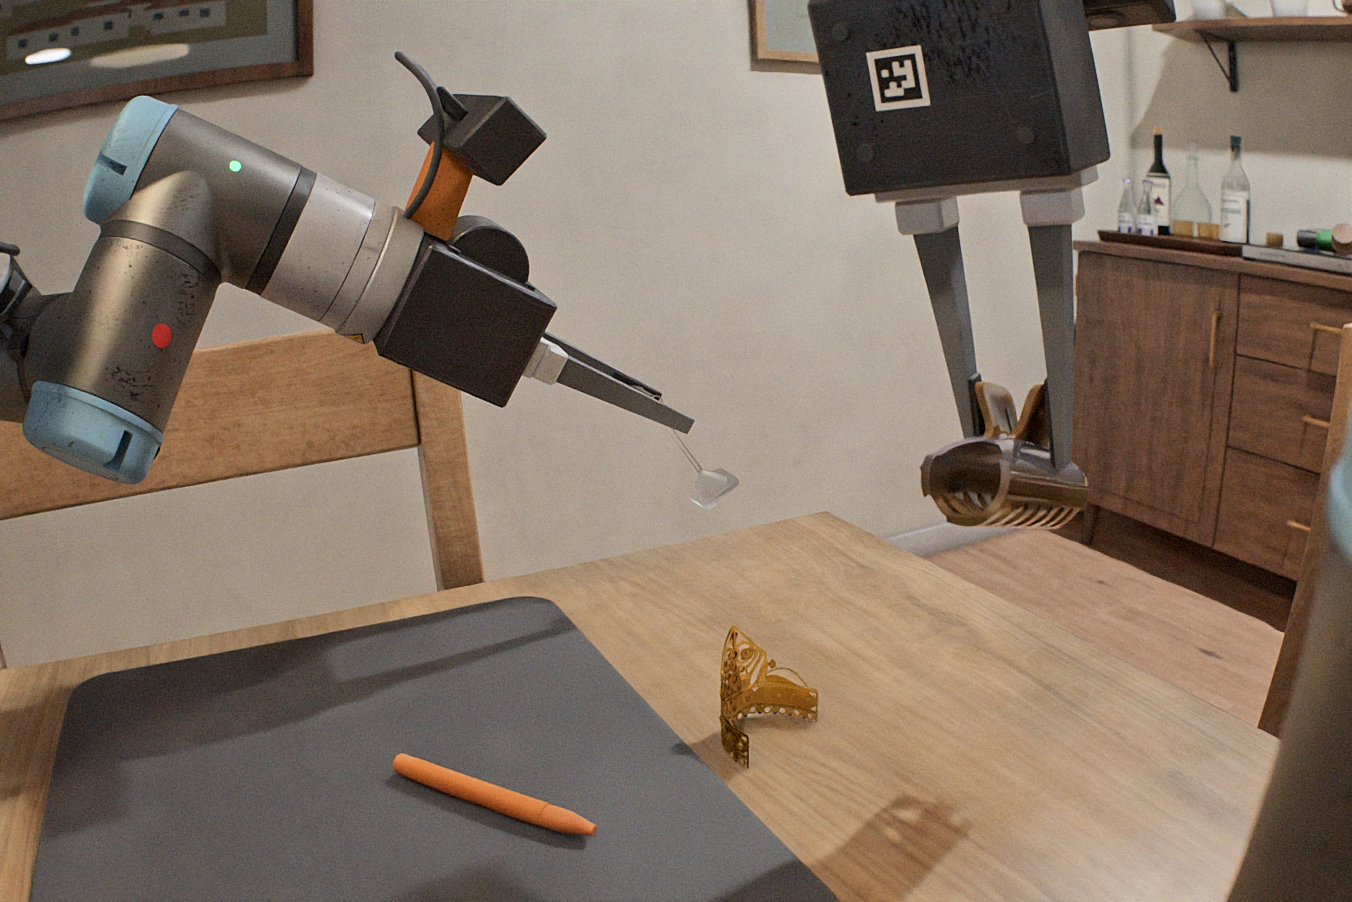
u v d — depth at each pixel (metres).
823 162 2.071
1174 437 2.108
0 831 0.292
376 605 0.517
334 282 0.391
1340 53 1.797
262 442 0.593
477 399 1.856
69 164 1.382
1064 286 0.285
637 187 1.893
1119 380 2.245
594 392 0.461
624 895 0.286
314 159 1.595
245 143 0.370
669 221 1.943
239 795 0.332
